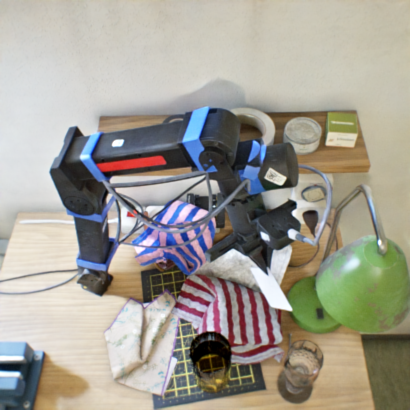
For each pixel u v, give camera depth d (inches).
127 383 36.37
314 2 28.78
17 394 34.11
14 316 40.53
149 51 31.82
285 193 44.00
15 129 37.97
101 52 31.96
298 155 33.20
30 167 41.71
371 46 31.18
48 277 42.63
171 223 41.97
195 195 43.97
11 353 34.76
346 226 48.19
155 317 39.46
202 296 39.57
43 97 35.23
